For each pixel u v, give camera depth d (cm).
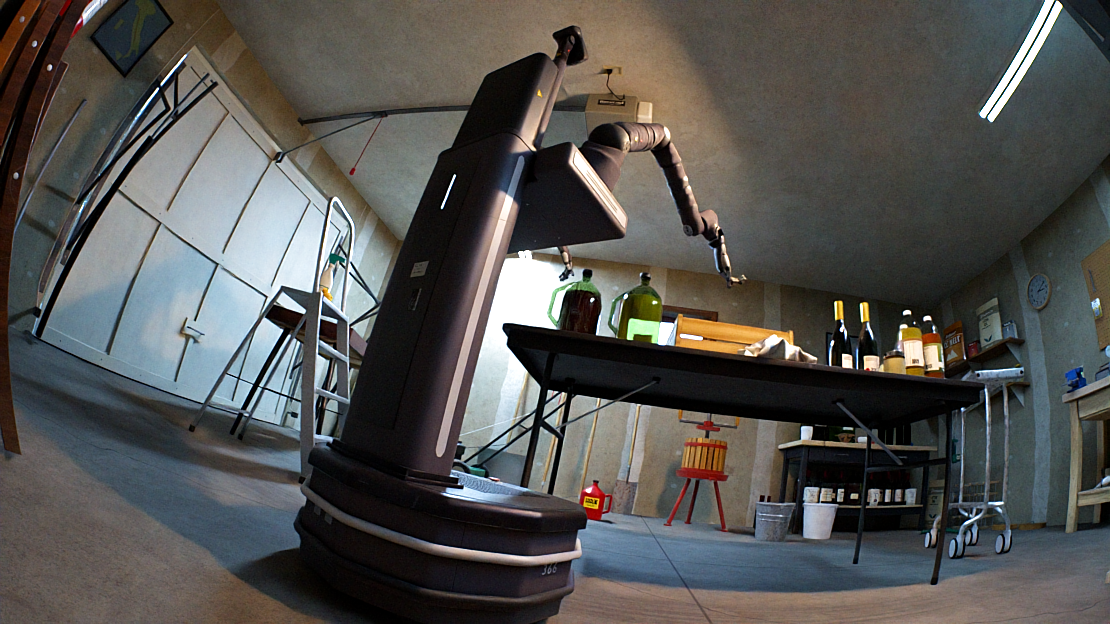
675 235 370.7
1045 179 156.8
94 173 130.3
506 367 410.0
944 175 207.0
